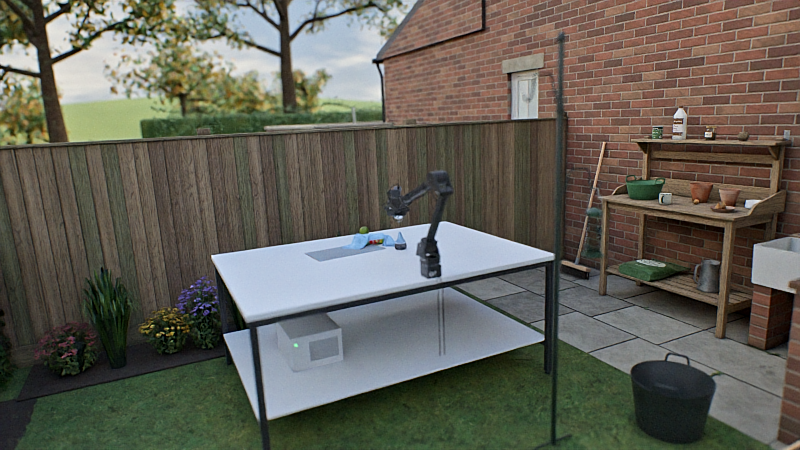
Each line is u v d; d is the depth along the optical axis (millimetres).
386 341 3255
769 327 3372
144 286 3895
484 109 6661
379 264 3019
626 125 4726
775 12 3516
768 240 3661
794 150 3522
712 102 3985
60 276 3648
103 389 3275
